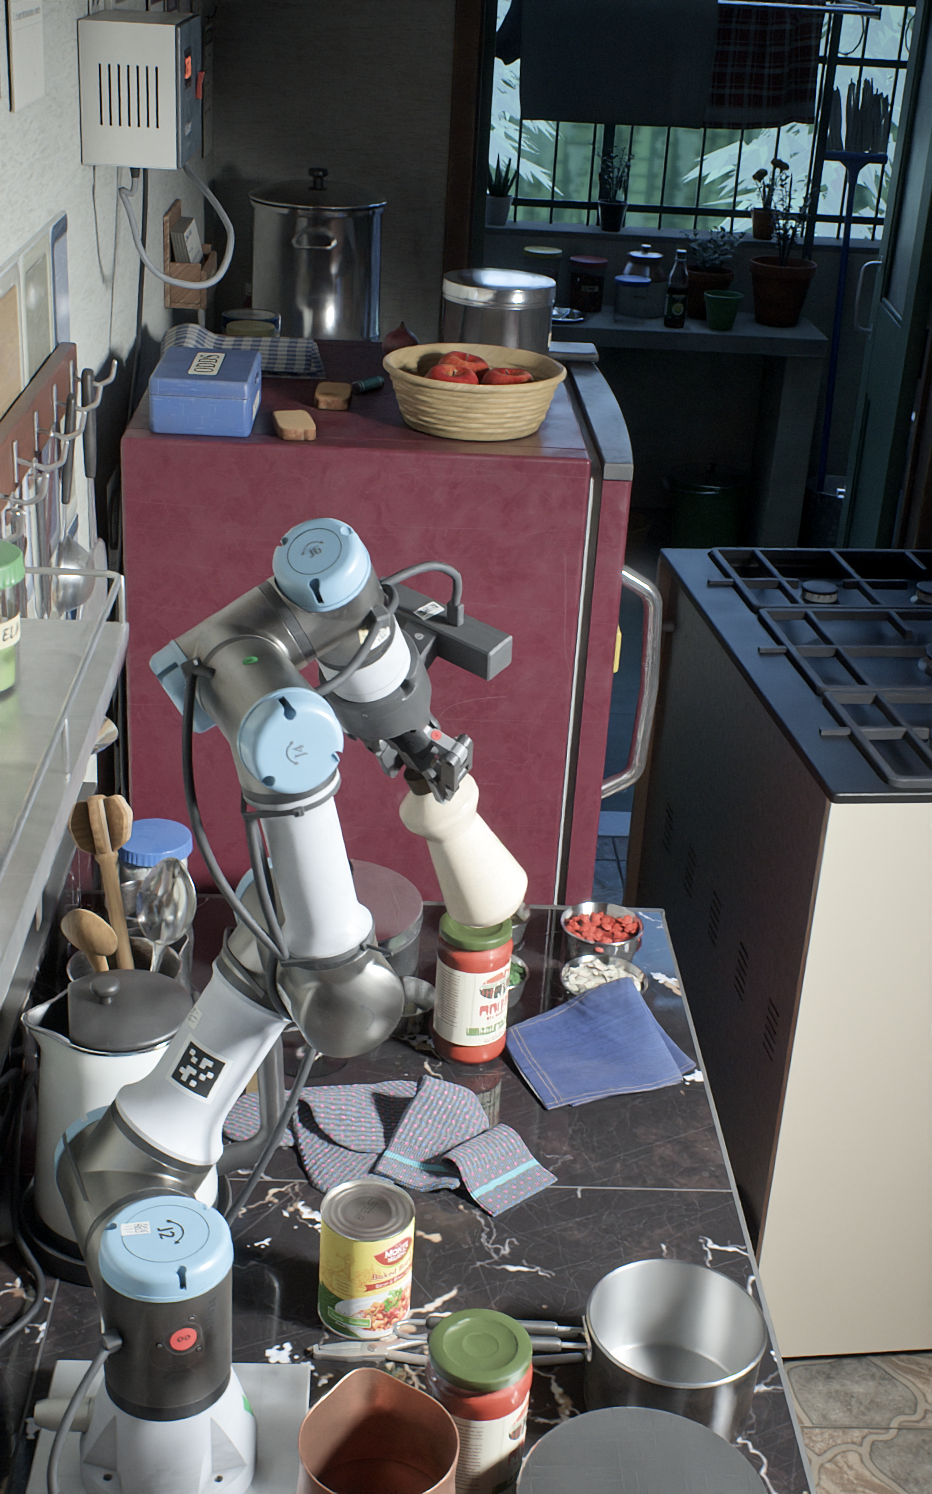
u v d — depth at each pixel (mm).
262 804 1145
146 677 2086
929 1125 2391
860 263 5565
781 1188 2402
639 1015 1849
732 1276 1571
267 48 3294
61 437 1580
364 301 3099
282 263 3042
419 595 1386
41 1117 1513
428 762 1394
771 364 5571
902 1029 2318
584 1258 1581
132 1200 1290
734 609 2711
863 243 5601
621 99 4878
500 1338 1278
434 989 1896
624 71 4848
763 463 5635
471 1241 1593
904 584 2851
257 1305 1505
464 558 2039
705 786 2785
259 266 3080
